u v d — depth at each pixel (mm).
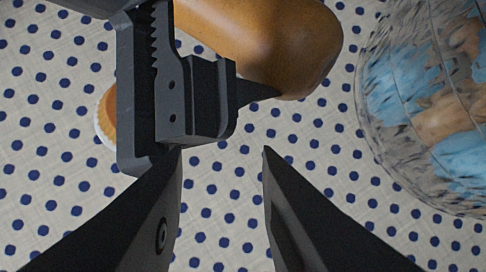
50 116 394
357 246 81
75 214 379
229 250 390
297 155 418
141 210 91
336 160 423
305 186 102
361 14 461
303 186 102
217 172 404
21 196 376
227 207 398
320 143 424
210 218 394
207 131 156
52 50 408
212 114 159
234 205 399
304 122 427
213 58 428
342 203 414
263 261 392
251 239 395
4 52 401
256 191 405
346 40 452
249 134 416
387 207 419
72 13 418
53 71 403
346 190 417
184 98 152
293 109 428
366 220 414
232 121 158
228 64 162
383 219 416
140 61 169
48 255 76
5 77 396
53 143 389
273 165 112
